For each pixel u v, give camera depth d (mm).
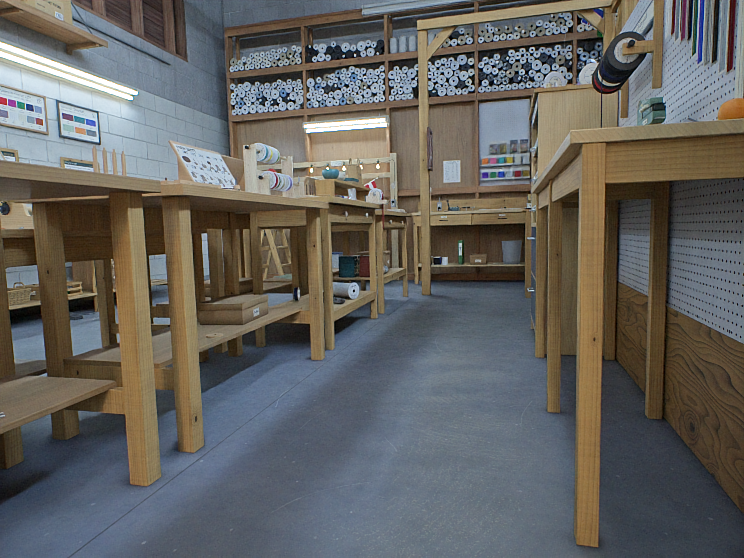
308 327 3745
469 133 6723
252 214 3063
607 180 1050
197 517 1276
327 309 3002
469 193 6801
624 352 2457
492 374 2440
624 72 2003
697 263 1517
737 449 1253
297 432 1798
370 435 1756
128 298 1390
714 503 1279
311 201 2533
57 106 4935
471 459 1555
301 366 2672
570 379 2331
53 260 1730
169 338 2064
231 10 7782
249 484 1436
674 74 1726
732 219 1282
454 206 6716
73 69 4964
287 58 7163
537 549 1116
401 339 3261
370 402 2090
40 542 1188
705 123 981
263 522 1246
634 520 1215
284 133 7378
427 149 5144
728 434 1304
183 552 1137
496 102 6576
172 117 6662
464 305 4603
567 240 2712
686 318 1609
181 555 1127
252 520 1256
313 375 2501
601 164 1038
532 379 2345
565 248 2719
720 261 1354
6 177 989
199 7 7241
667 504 1280
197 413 1668
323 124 6950
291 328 3724
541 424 1814
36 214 1713
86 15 5296
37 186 1165
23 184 1113
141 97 6093
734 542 1123
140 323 1408
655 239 1777
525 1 6727
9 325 1577
